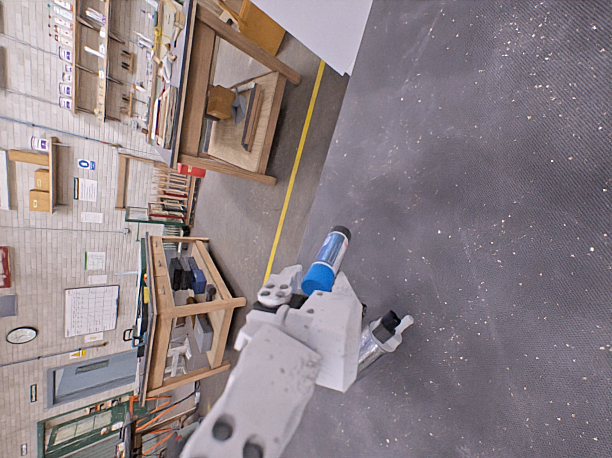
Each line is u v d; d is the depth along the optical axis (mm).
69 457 5641
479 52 202
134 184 4440
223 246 3065
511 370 172
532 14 176
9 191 3546
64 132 3626
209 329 2487
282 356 84
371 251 277
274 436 61
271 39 2103
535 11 175
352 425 282
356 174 304
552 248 159
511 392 171
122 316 5206
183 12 1418
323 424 320
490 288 184
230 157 2434
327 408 316
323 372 113
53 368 4760
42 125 3500
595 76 150
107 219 4390
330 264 197
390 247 257
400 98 260
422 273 227
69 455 5676
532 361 163
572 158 155
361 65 310
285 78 1785
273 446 59
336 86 1497
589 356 144
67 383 5432
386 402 248
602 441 139
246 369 75
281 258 1888
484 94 197
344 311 124
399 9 269
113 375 5876
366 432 265
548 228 161
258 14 1931
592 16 153
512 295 174
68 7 3154
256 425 62
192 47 1382
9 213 3629
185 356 4361
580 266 149
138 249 4897
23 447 4991
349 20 1054
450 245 209
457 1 220
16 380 4479
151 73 3904
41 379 4721
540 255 164
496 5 195
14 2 3002
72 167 3854
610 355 138
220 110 2364
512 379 171
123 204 4452
